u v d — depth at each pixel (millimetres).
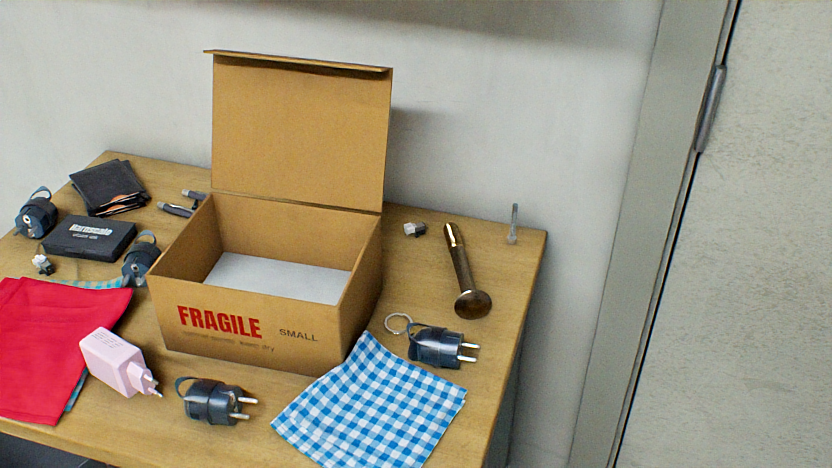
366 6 868
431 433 720
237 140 838
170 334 792
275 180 841
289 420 731
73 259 928
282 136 826
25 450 1491
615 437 1168
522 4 812
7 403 748
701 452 1133
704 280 951
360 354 772
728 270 931
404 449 705
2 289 875
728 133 828
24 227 946
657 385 1080
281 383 774
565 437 1206
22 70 1089
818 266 891
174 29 967
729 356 1010
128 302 838
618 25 795
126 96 1059
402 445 709
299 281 864
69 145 1152
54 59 1059
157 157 1111
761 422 1062
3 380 765
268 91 816
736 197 870
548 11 808
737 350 1000
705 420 1092
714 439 1109
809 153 814
